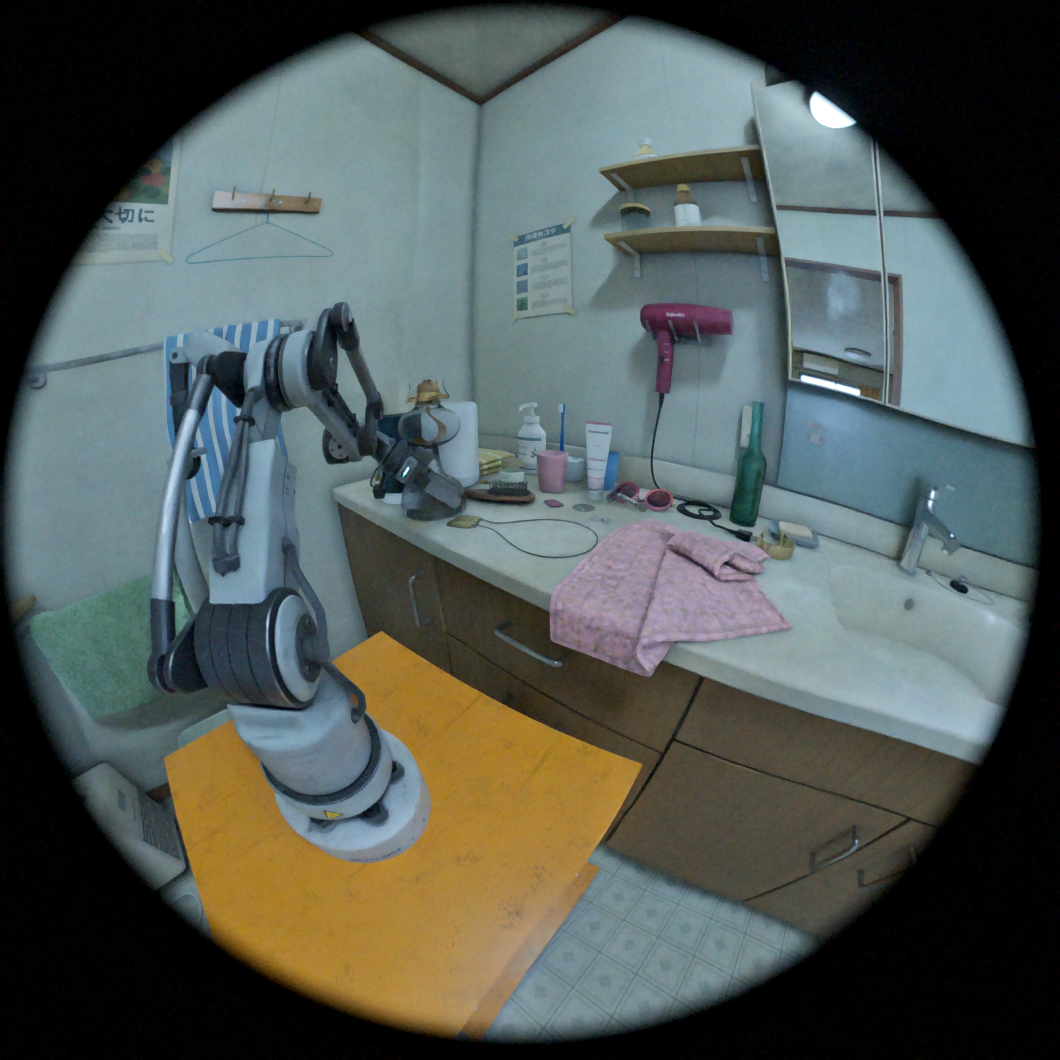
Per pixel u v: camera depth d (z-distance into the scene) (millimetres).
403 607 765
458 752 304
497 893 158
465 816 233
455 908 142
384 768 196
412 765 244
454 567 570
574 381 900
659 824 424
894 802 147
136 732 409
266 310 575
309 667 158
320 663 169
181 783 166
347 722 176
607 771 279
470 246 951
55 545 267
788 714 256
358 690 186
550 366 933
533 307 898
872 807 167
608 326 782
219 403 519
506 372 1040
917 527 351
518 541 558
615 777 271
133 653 387
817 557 473
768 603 361
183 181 253
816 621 317
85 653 286
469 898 152
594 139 539
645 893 451
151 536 480
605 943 339
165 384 391
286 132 344
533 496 729
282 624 144
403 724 333
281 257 538
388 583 783
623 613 370
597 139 535
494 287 963
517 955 320
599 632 379
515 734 330
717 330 556
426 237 821
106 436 340
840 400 462
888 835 144
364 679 391
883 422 400
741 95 264
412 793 216
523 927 128
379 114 469
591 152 569
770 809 274
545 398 978
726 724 312
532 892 160
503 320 984
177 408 262
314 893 126
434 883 162
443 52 387
